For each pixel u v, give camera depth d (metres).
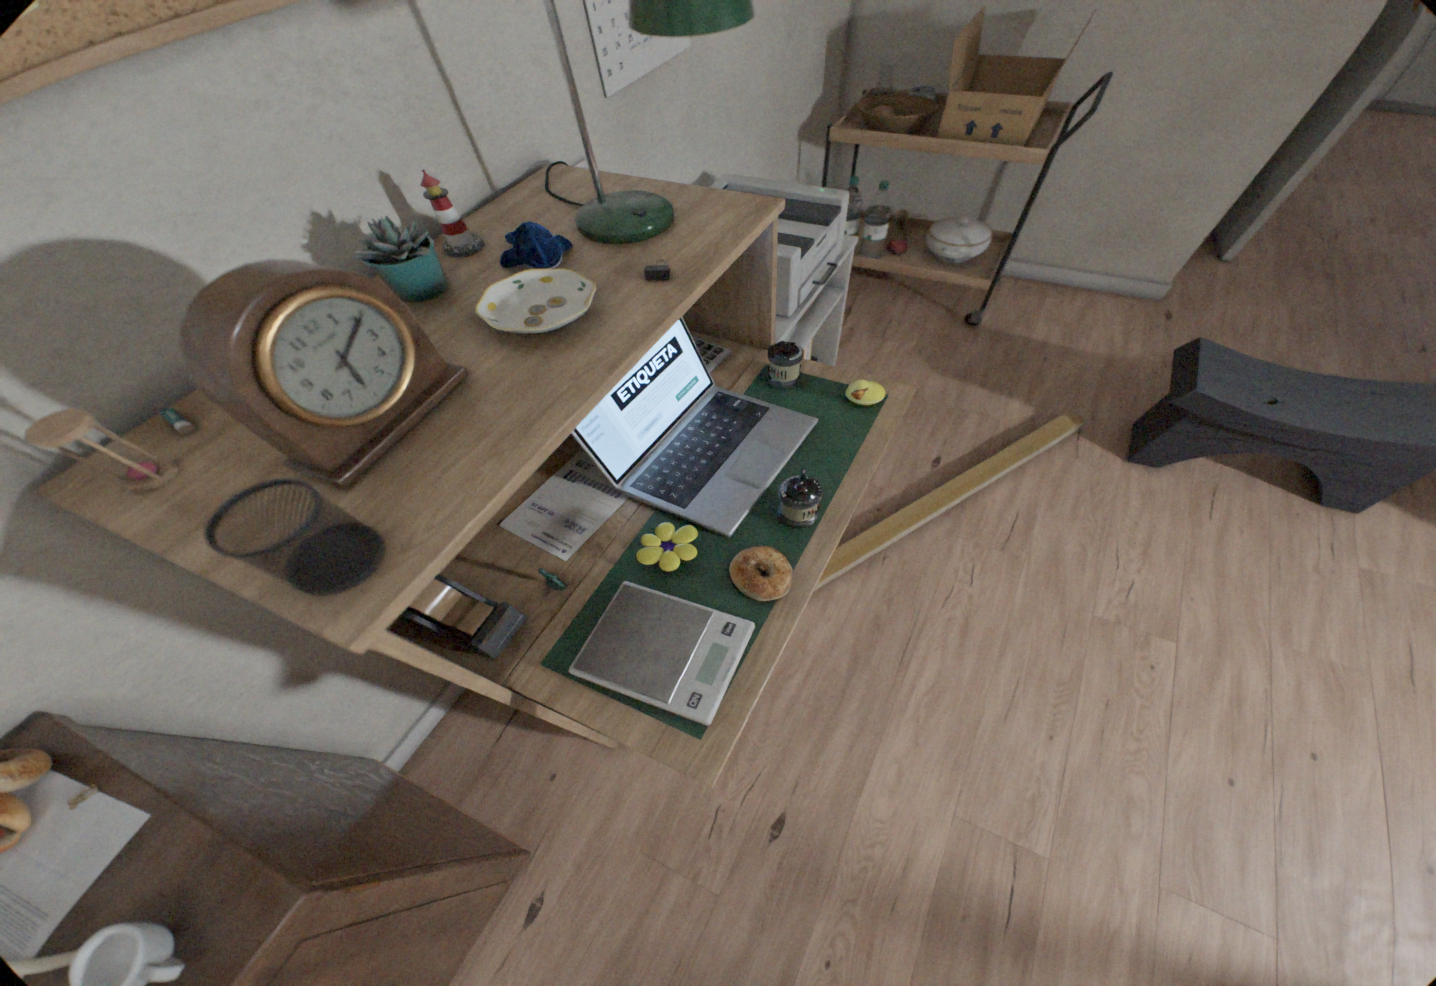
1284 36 1.611
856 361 2.192
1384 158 2.871
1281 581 1.555
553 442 0.615
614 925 1.181
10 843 0.597
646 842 1.264
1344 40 1.570
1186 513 1.699
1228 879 1.177
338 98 0.721
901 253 2.250
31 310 0.567
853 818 1.270
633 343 0.701
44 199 0.546
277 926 0.554
